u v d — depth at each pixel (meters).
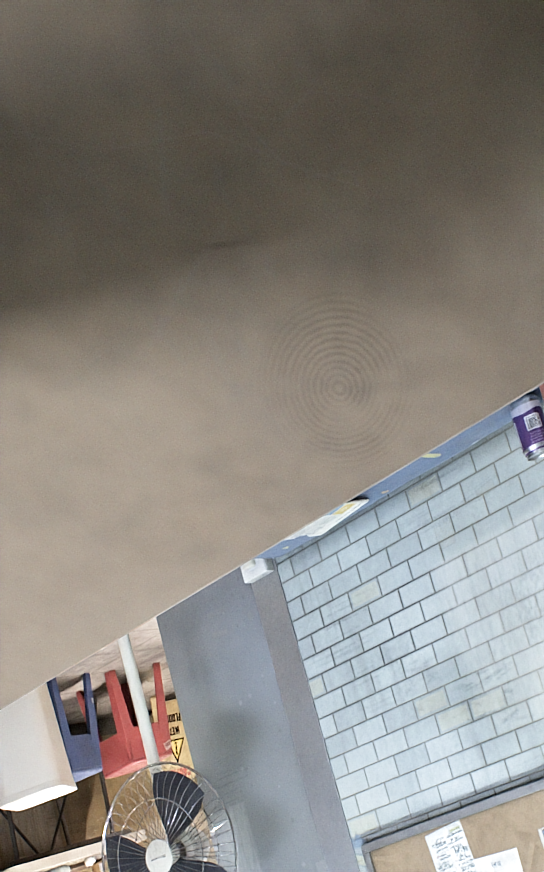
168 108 0.078
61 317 0.092
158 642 5.855
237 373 0.096
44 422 0.101
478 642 2.843
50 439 0.103
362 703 3.059
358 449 0.102
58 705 5.667
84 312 0.092
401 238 0.085
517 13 0.072
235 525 0.111
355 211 0.084
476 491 2.834
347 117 0.078
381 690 3.021
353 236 0.085
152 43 0.075
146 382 0.097
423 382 0.096
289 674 3.202
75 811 6.934
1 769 5.258
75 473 0.106
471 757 2.864
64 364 0.096
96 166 0.082
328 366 0.095
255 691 3.362
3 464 0.106
